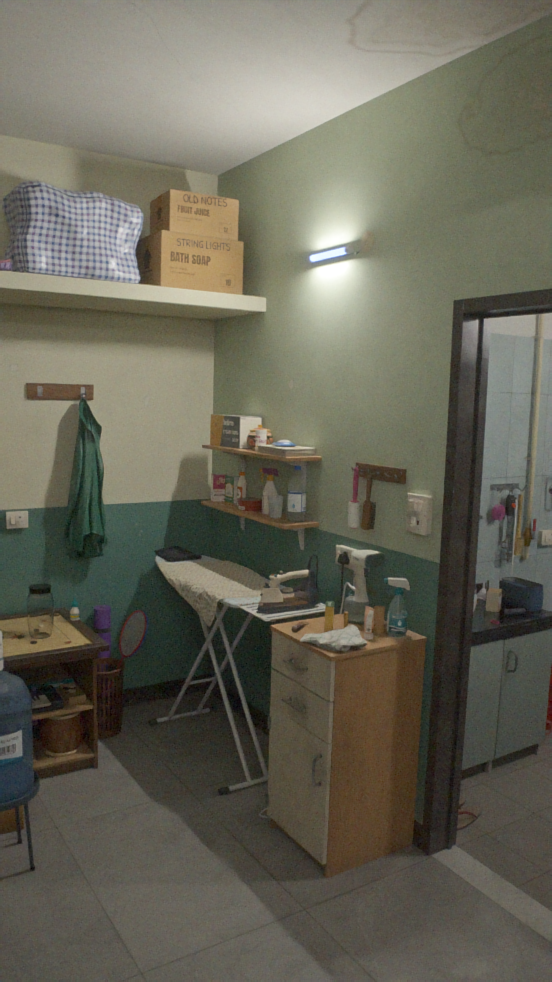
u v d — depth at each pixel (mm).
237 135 3406
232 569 3693
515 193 2361
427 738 2819
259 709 3902
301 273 3409
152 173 3857
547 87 2232
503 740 3467
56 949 2266
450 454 2648
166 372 4036
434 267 2687
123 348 3891
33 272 3161
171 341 4029
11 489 3672
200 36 2443
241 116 3167
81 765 3413
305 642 2690
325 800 2622
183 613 4266
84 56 2605
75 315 3737
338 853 2685
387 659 2694
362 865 2752
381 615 2806
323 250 3257
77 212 3205
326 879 2665
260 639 3863
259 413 3778
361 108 2992
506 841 2919
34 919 2397
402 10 2231
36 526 3760
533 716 3567
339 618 2996
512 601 3641
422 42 2436
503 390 3864
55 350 3705
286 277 3516
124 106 3077
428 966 2240
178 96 2961
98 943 2301
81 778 3329
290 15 2287
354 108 3030
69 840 2852
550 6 2161
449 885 2640
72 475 3722
